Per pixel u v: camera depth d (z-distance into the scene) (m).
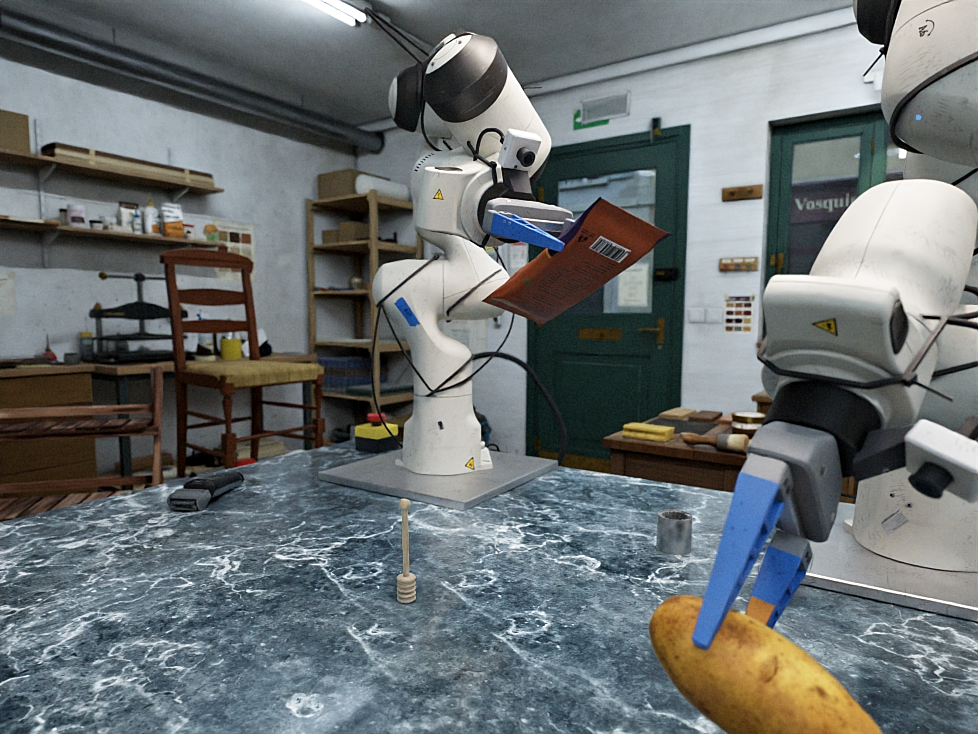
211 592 0.668
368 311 4.989
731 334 3.395
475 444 1.132
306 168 4.549
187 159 3.814
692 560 0.763
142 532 0.848
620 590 0.679
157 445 2.078
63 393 2.890
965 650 0.561
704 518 0.921
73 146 3.118
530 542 0.820
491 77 0.663
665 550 0.785
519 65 3.655
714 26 3.146
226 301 2.582
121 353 3.232
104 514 0.923
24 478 2.782
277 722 0.457
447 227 0.661
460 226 0.671
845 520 0.842
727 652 0.292
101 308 3.158
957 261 0.376
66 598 0.652
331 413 4.886
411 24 3.144
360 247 4.509
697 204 3.446
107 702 0.479
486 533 0.853
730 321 3.391
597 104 3.732
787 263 3.334
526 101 0.713
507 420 4.292
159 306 3.380
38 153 3.163
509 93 0.687
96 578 0.701
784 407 0.361
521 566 0.742
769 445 0.326
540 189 4.006
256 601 0.648
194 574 0.714
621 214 0.497
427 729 0.450
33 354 3.208
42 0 2.924
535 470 1.141
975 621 0.613
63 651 0.551
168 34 3.275
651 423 1.912
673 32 3.215
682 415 2.014
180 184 3.567
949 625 0.607
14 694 0.488
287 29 3.208
